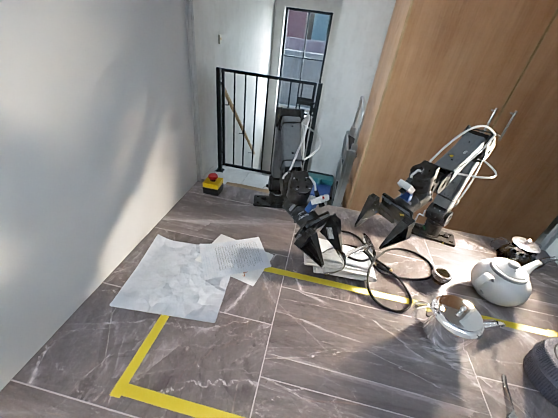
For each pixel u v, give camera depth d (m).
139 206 0.862
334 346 0.683
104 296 0.728
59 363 0.587
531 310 0.845
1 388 0.537
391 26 1.800
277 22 4.037
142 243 0.901
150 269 0.817
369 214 0.788
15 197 0.492
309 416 0.557
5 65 0.438
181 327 0.681
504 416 0.595
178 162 1.052
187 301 0.742
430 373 0.654
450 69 1.468
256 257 0.903
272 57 4.302
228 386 0.585
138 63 0.732
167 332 0.667
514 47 1.366
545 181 1.676
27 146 0.495
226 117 2.931
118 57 0.661
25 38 0.458
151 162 0.879
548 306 0.866
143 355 0.618
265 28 3.699
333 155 2.506
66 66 0.537
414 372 0.652
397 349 0.695
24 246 0.526
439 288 0.879
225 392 0.576
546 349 0.646
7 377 0.545
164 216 1.026
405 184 0.694
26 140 0.491
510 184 1.727
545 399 0.633
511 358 0.708
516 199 1.771
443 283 0.876
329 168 2.583
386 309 0.787
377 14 1.893
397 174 1.841
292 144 0.840
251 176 2.878
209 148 2.648
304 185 0.702
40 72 0.492
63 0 0.507
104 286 0.753
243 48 3.017
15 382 0.550
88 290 0.716
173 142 0.987
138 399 0.549
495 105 1.515
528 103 1.479
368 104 2.120
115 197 0.747
